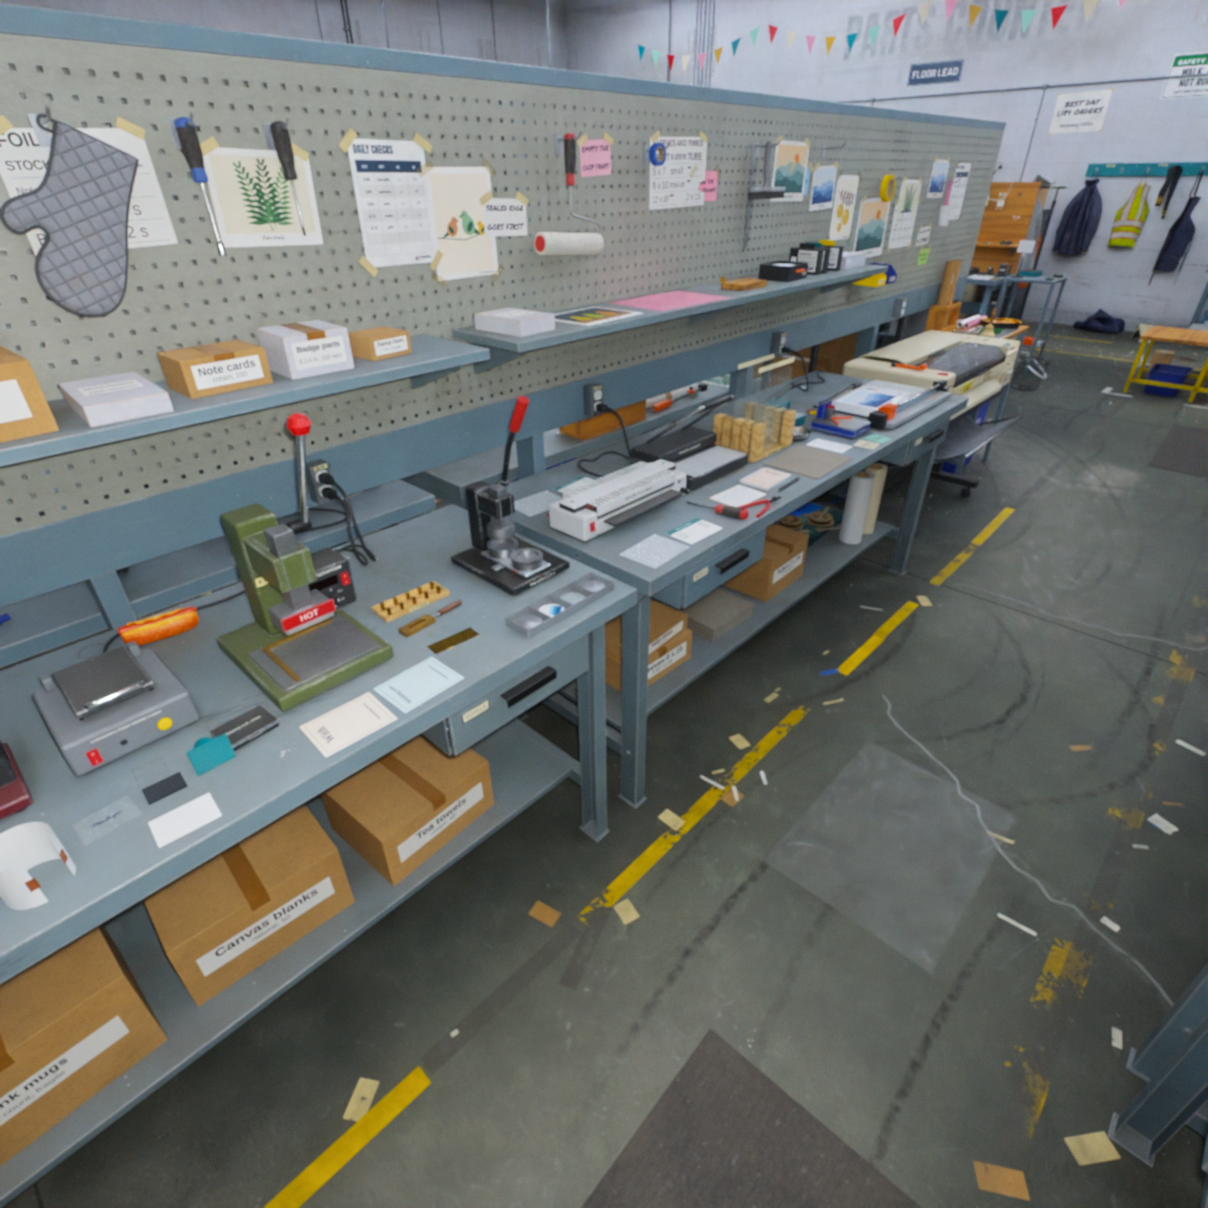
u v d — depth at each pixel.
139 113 1.255
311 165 1.490
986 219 6.883
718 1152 1.436
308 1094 1.540
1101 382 6.614
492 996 1.720
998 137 4.085
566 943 1.836
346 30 9.975
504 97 1.753
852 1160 1.423
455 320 1.881
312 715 1.281
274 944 1.543
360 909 1.654
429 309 1.813
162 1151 1.453
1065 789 2.275
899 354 3.532
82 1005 1.240
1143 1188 1.383
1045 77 8.308
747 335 2.924
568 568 1.750
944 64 8.929
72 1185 1.405
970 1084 1.544
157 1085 1.347
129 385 1.259
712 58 10.931
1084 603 3.249
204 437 1.529
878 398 2.939
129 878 0.985
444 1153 1.445
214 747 1.164
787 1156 1.429
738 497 2.116
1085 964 1.773
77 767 1.135
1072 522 3.997
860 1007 1.688
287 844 1.576
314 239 1.545
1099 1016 1.665
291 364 1.408
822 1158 1.426
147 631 1.463
